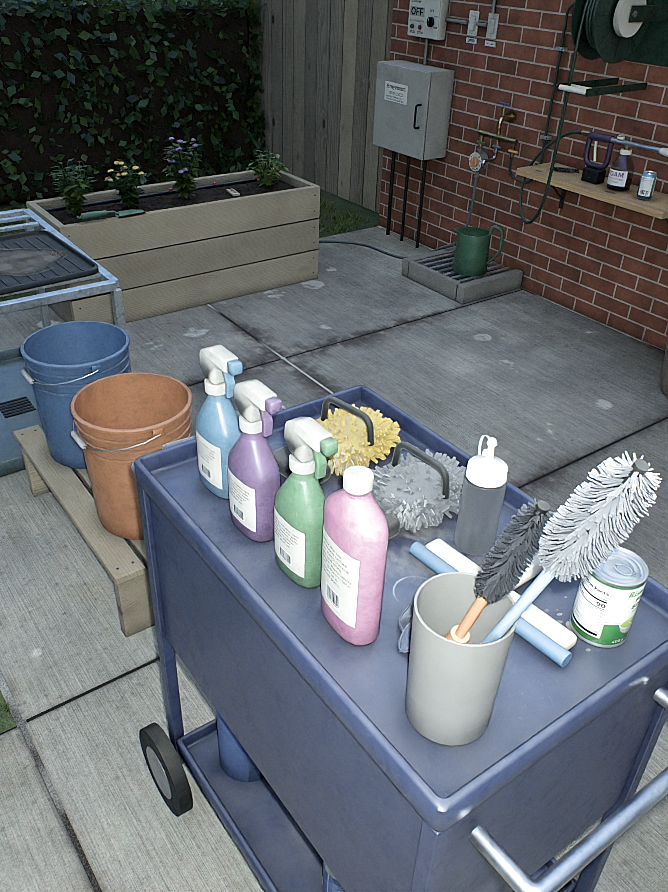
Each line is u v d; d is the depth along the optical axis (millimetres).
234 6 5555
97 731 1886
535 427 3133
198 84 5641
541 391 3385
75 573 2341
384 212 5147
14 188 5305
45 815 1705
